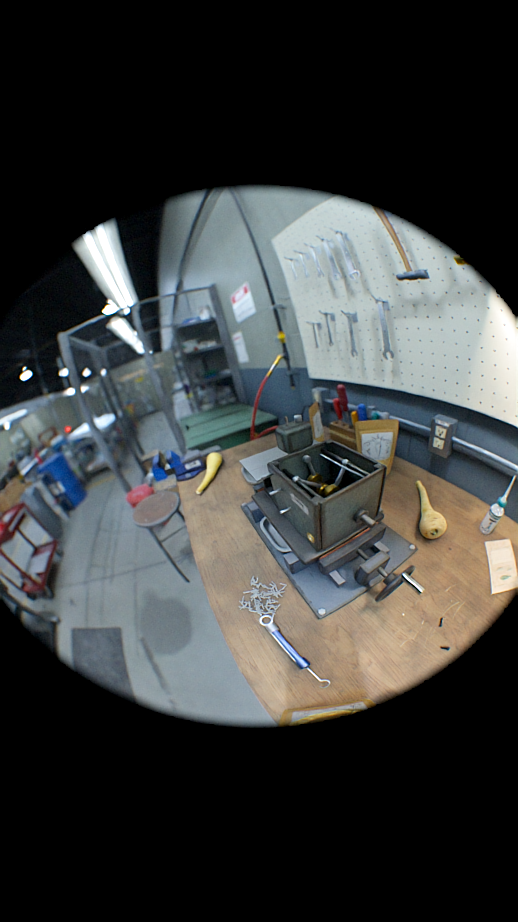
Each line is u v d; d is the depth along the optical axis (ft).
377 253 0.990
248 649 0.843
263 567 1.432
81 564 4.786
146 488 5.991
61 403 20.021
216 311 5.155
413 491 1.709
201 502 2.317
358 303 1.648
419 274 0.758
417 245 0.592
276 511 1.610
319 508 0.996
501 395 0.802
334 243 1.244
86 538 5.998
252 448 3.288
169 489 7.217
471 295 0.571
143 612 3.394
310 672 0.625
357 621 0.871
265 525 1.724
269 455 1.741
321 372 2.867
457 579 0.802
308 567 1.325
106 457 5.651
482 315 0.606
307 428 1.426
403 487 1.801
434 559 1.038
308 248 1.566
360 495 1.082
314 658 0.713
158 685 1.612
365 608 0.936
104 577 4.352
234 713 1.127
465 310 0.721
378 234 0.775
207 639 2.807
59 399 19.665
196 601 3.697
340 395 2.319
